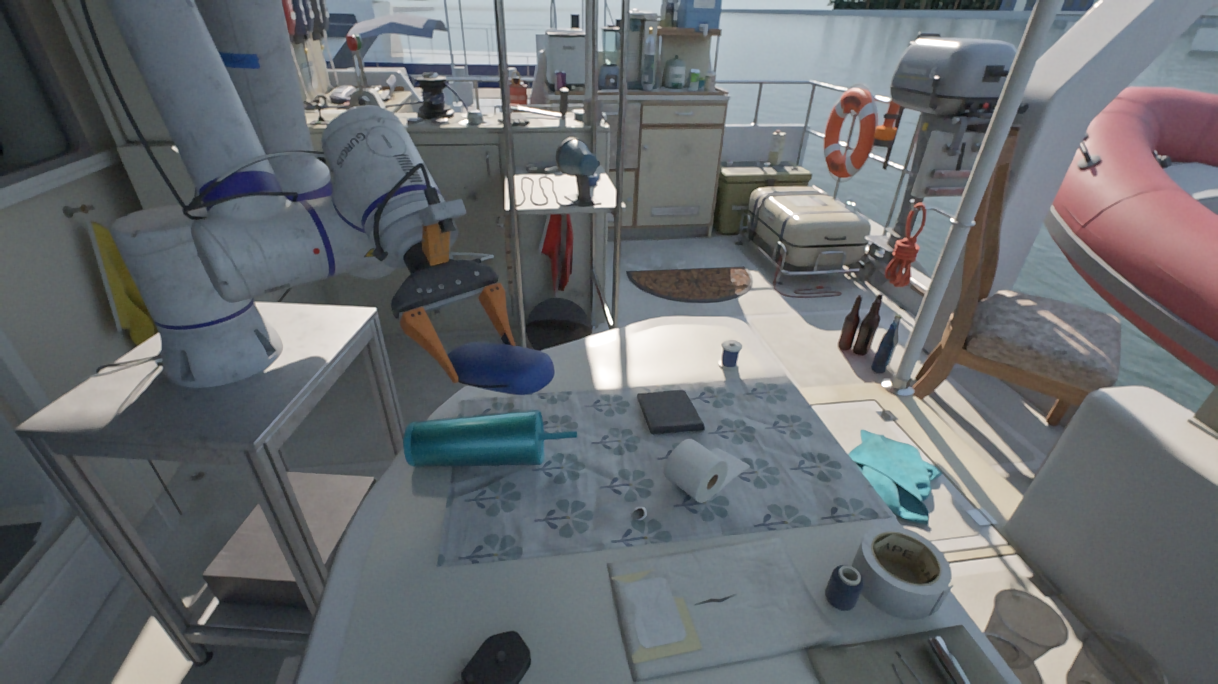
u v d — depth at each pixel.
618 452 0.875
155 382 0.998
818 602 0.660
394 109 2.916
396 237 0.599
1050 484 0.992
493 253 2.426
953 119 1.943
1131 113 2.470
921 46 2.037
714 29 3.333
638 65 3.442
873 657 0.603
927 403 2.210
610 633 0.622
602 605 0.651
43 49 1.350
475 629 0.622
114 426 0.893
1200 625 0.778
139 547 1.082
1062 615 0.947
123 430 0.886
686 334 1.201
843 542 0.736
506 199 1.816
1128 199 2.116
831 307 2.918
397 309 0.591
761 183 3.649
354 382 2.249
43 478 1.327
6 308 1.254
